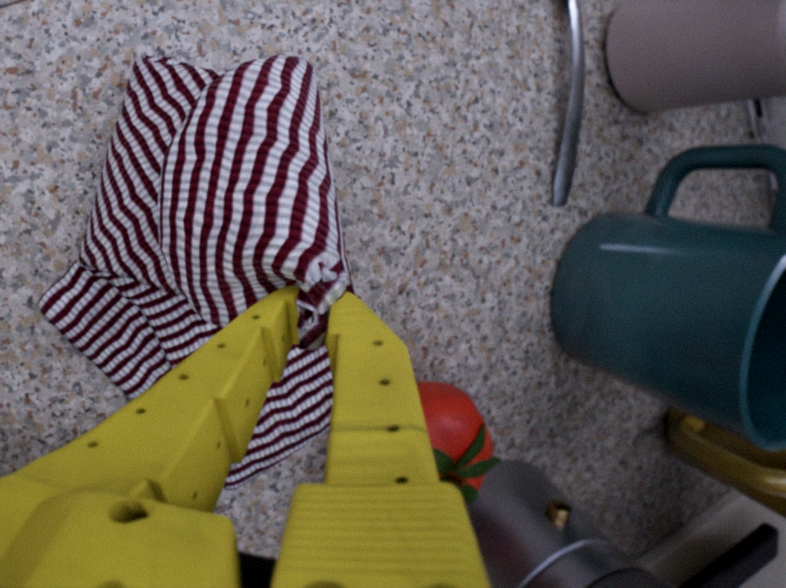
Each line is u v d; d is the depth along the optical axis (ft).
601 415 0.860
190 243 0.439
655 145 0.842
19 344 0.690
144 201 0.600
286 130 0.425
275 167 0.408
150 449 0.274
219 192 0.424
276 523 0.765
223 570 0.167
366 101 0.744
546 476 0.808
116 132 0.641
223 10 0.706
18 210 0.681
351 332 0.329
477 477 0.655
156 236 0.583
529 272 0.808
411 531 0.164
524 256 0.804
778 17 0.545
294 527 0.178
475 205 0.783
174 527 0.186
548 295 0.818
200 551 0.174
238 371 0.322
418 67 0.754
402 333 0.775
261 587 0.179
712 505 0.938
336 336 0.332
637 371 0.660
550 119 0.798
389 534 0.165
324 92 0.733
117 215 0.614
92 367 0.707
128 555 0.176
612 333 0.691
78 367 0.704
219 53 0.708
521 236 0.801
